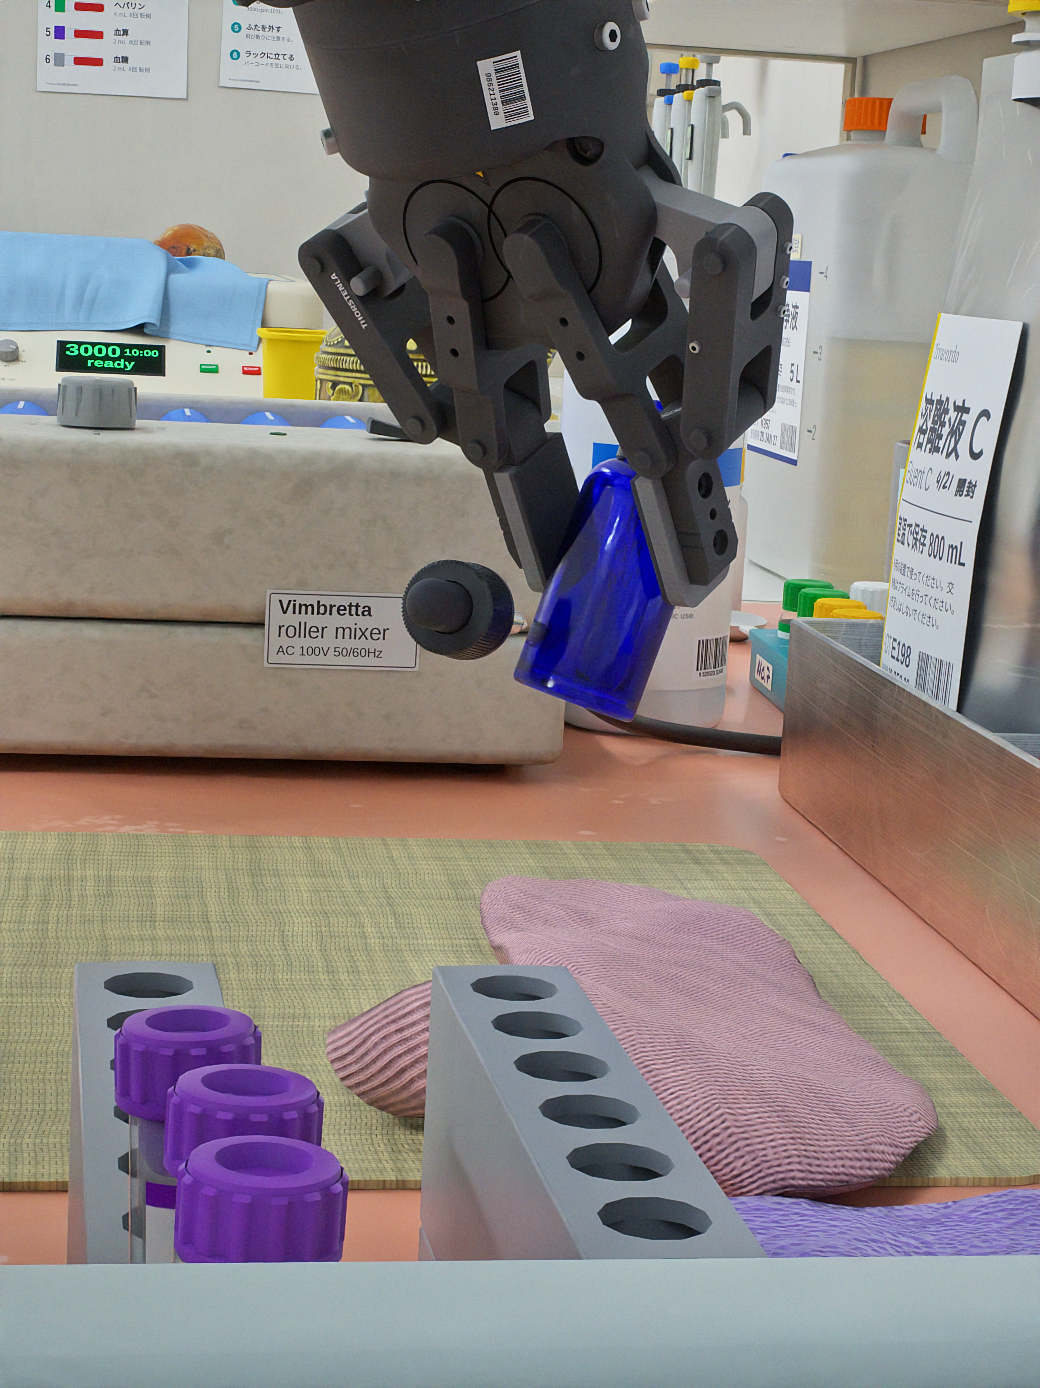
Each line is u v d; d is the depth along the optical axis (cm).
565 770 86.3
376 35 54.7
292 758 82.4
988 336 73.2
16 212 362.3
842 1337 12.0
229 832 74.8
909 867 70.0
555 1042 39.3
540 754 83.4
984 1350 12.1
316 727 82.0
